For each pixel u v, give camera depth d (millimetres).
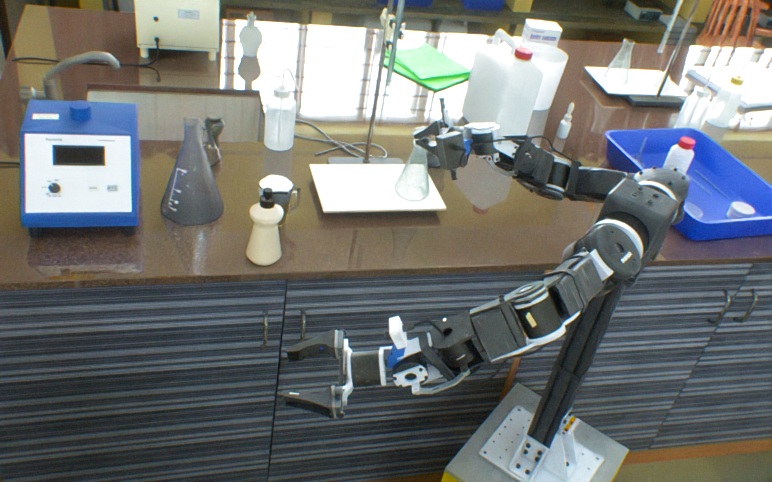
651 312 1989
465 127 1517
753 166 2312
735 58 3081
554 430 1713
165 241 1590
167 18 2202
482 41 2818
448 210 1856
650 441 2388
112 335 1603
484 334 1137
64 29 2331
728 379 2271
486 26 4911
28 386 1635
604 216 1386
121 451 1833
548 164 1570
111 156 1542
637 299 1943
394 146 2073
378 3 4280
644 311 1980
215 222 1670
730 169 2173
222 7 4780
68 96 2011
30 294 1490
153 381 1715
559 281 1170
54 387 1655
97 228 1591
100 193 1529
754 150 2405
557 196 1607
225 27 2544
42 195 1499
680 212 1503
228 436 1894
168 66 2245
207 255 1575
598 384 2134
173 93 2160
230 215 1699
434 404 2015
